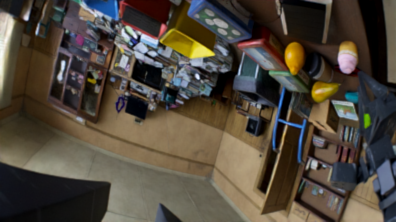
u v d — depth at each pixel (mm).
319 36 323
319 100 567
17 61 1983
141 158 4124
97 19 2714
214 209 3545
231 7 410
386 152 134
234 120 4857
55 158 2266
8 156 1309
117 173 3183
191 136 4726
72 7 2653
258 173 3574
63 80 3027
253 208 3409
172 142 4483
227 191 4330
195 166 4876
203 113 4818
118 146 3826
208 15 435
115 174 3106
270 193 2328
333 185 201
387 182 112
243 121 4503
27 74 2514
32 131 2329
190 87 3796
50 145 2460
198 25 937
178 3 443
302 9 283
